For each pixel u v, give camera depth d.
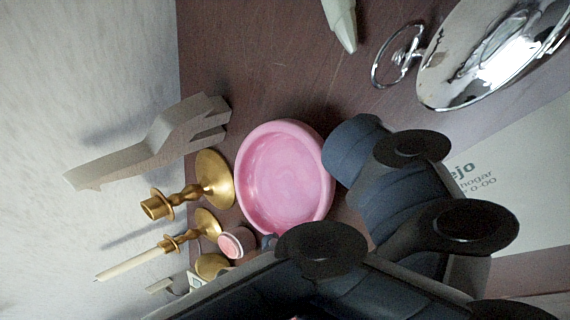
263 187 0.227
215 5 0.146
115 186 0.304
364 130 0.058
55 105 0.190
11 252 0.312
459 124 0.109
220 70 0.176
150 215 0.283
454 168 0.121
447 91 0.097
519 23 0.075
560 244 0.113
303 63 0.135
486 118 0.102
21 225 0.281
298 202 0.209
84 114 0.208
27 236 0.302
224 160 0.247
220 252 0.471
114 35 0.171
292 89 0.150
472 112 0.104
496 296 0.154
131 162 0.193
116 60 0.185
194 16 0.160
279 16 0.127
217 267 0.435
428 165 0.050
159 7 0.170
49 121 0.198
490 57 0.083
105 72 0.188
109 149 0.252
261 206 0.249
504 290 0.147
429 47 0.094
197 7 0.155
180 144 0.201
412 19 0.097
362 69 0.119
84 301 0.608
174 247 0.386
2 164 0.209
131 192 0.331
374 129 0.058
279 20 0.129
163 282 0.802
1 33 0.143
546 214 0.109
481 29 0.081
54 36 0.156
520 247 0.125
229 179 0.260
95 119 0.217
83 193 0.287
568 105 0.085
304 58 0.133
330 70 0.129
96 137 0.232
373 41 0.109
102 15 0.159
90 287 0.549
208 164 0.260
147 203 0.256
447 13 0.090
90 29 0.162
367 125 0.058
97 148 0.244
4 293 0.388
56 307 0.549
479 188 0.120
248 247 0.324
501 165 0.108
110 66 0.186
